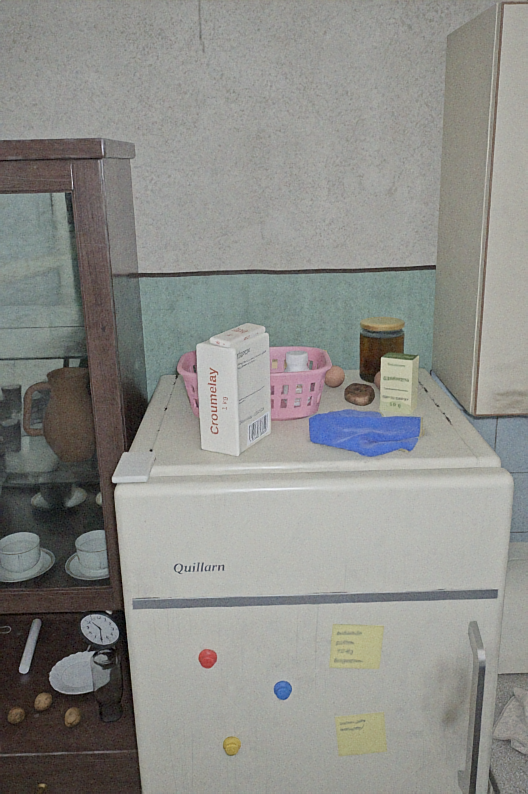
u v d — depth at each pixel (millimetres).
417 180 1458
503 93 1121
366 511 1009
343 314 1537
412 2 1361
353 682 1094
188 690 1093
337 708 1108
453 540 1025
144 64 1385
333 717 1113
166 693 1094
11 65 1381
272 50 1382
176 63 1385
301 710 1108
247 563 1030
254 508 1005
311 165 1445
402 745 1131
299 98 1408
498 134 1139
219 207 1466
